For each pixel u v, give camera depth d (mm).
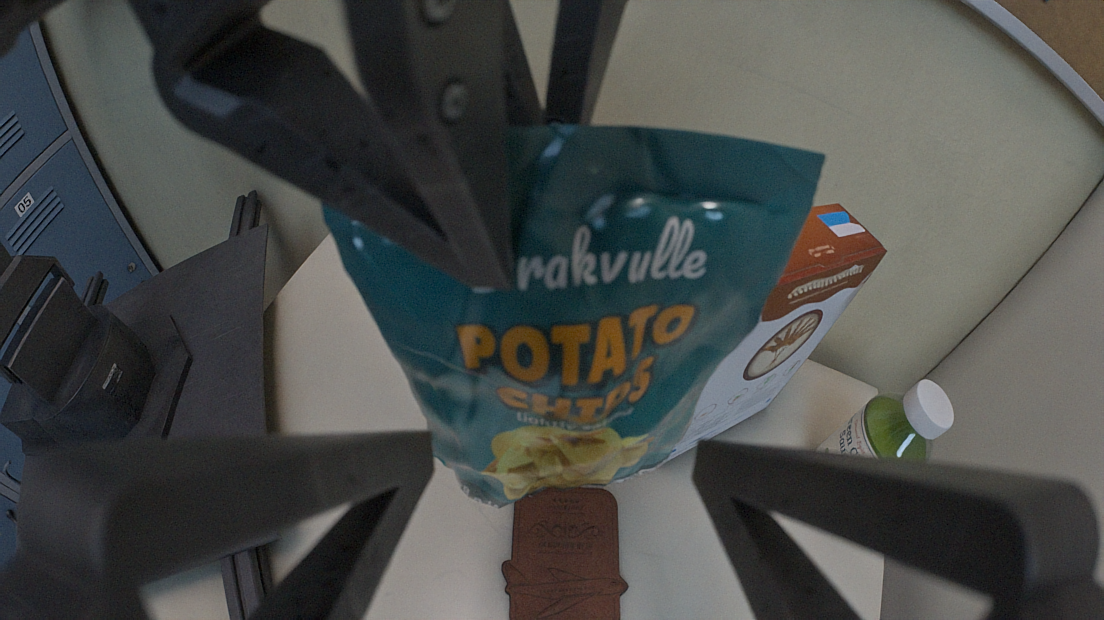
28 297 154
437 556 308
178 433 287
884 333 389
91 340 227
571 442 159
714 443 90
